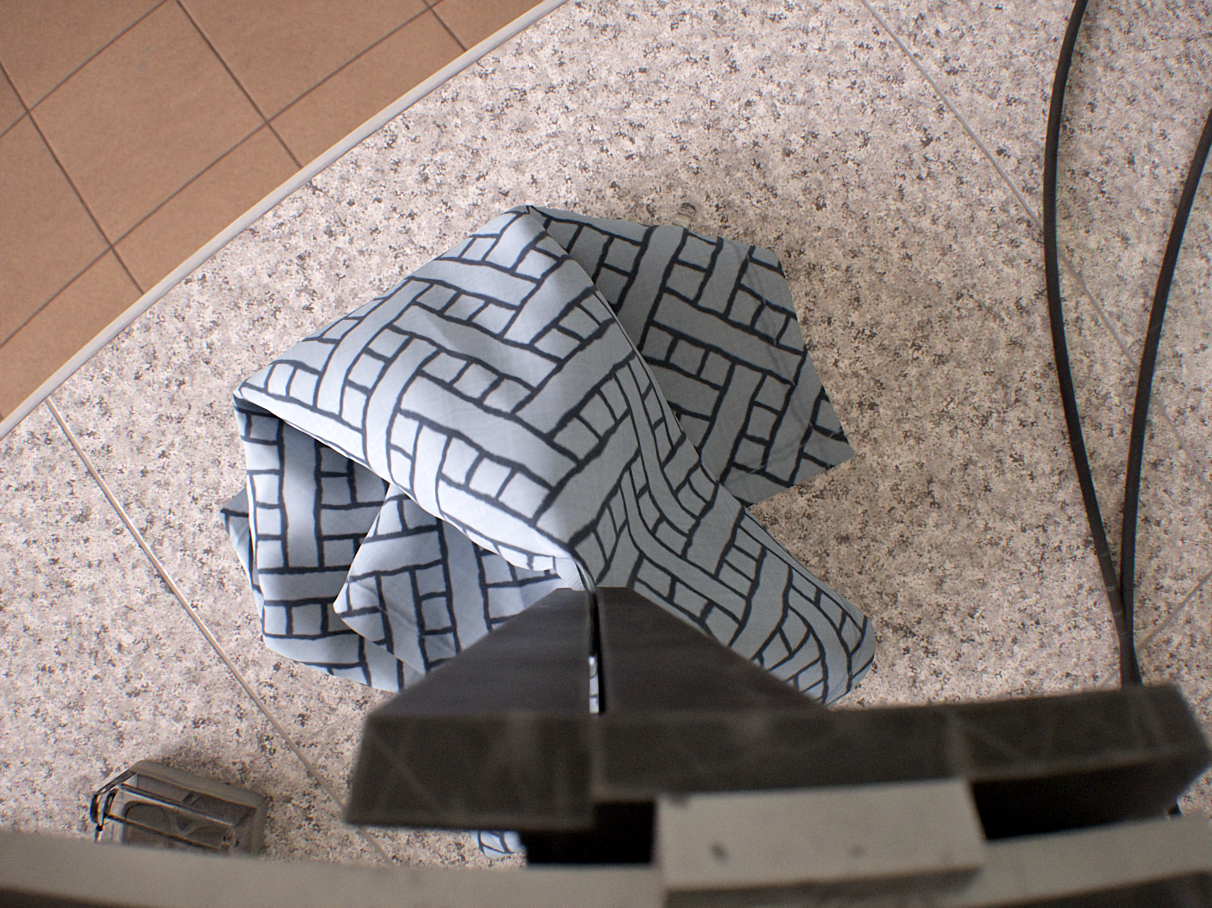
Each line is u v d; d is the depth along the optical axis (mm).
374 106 1115
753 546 219
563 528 159
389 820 57
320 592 227
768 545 225
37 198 1083
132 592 234
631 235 232
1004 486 250
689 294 232
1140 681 247
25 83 1083
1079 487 252
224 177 1101
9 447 232
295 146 1107
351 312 221
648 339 234
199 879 53
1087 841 55
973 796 56
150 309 236
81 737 232
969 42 253
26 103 1083
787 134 248
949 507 249
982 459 250
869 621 231
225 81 1102
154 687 234
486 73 243
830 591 227
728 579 200
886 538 248
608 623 112
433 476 183
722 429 243
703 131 247
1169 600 253
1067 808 59
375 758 61
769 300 237
